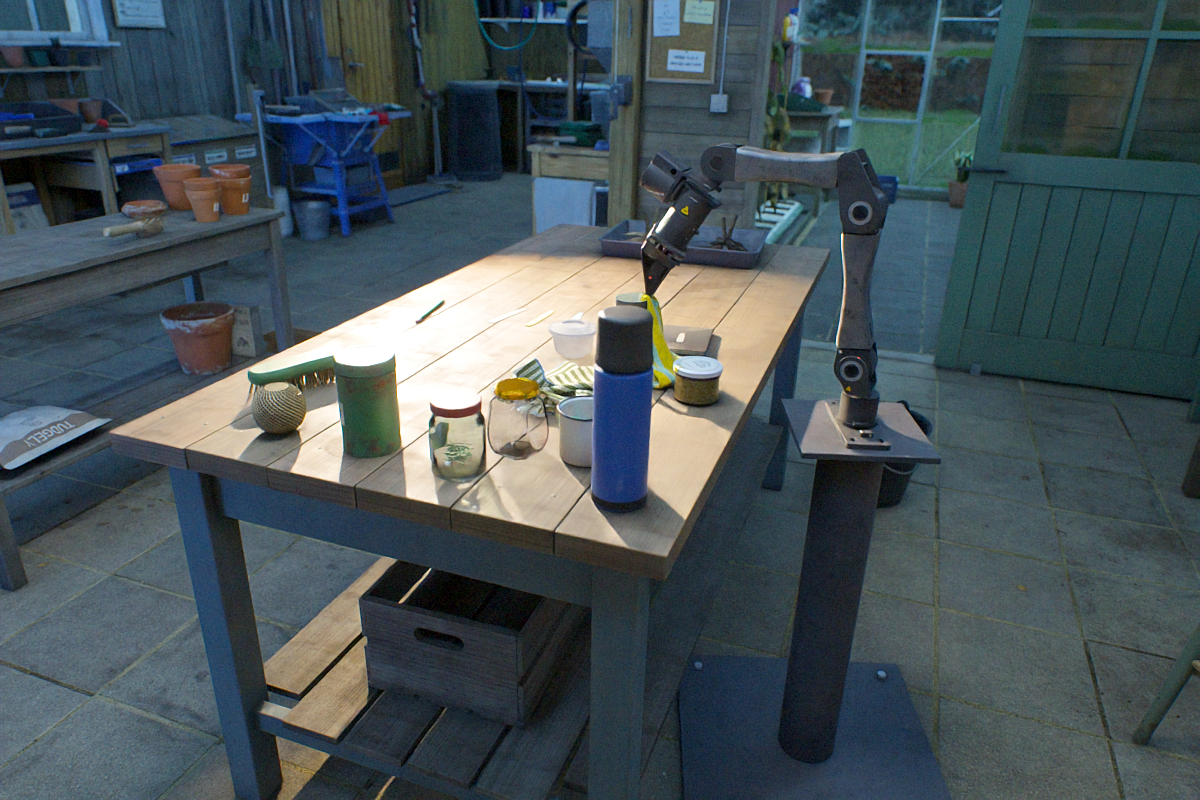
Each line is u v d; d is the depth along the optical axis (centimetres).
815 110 695.8
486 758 144.2
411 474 118.9
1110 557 248.0
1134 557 248.3
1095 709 190.5
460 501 112.4
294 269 529.4
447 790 143.4
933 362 393.7
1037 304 366.6
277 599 220.8
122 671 194.9
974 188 357.7
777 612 220.5
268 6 608.6
